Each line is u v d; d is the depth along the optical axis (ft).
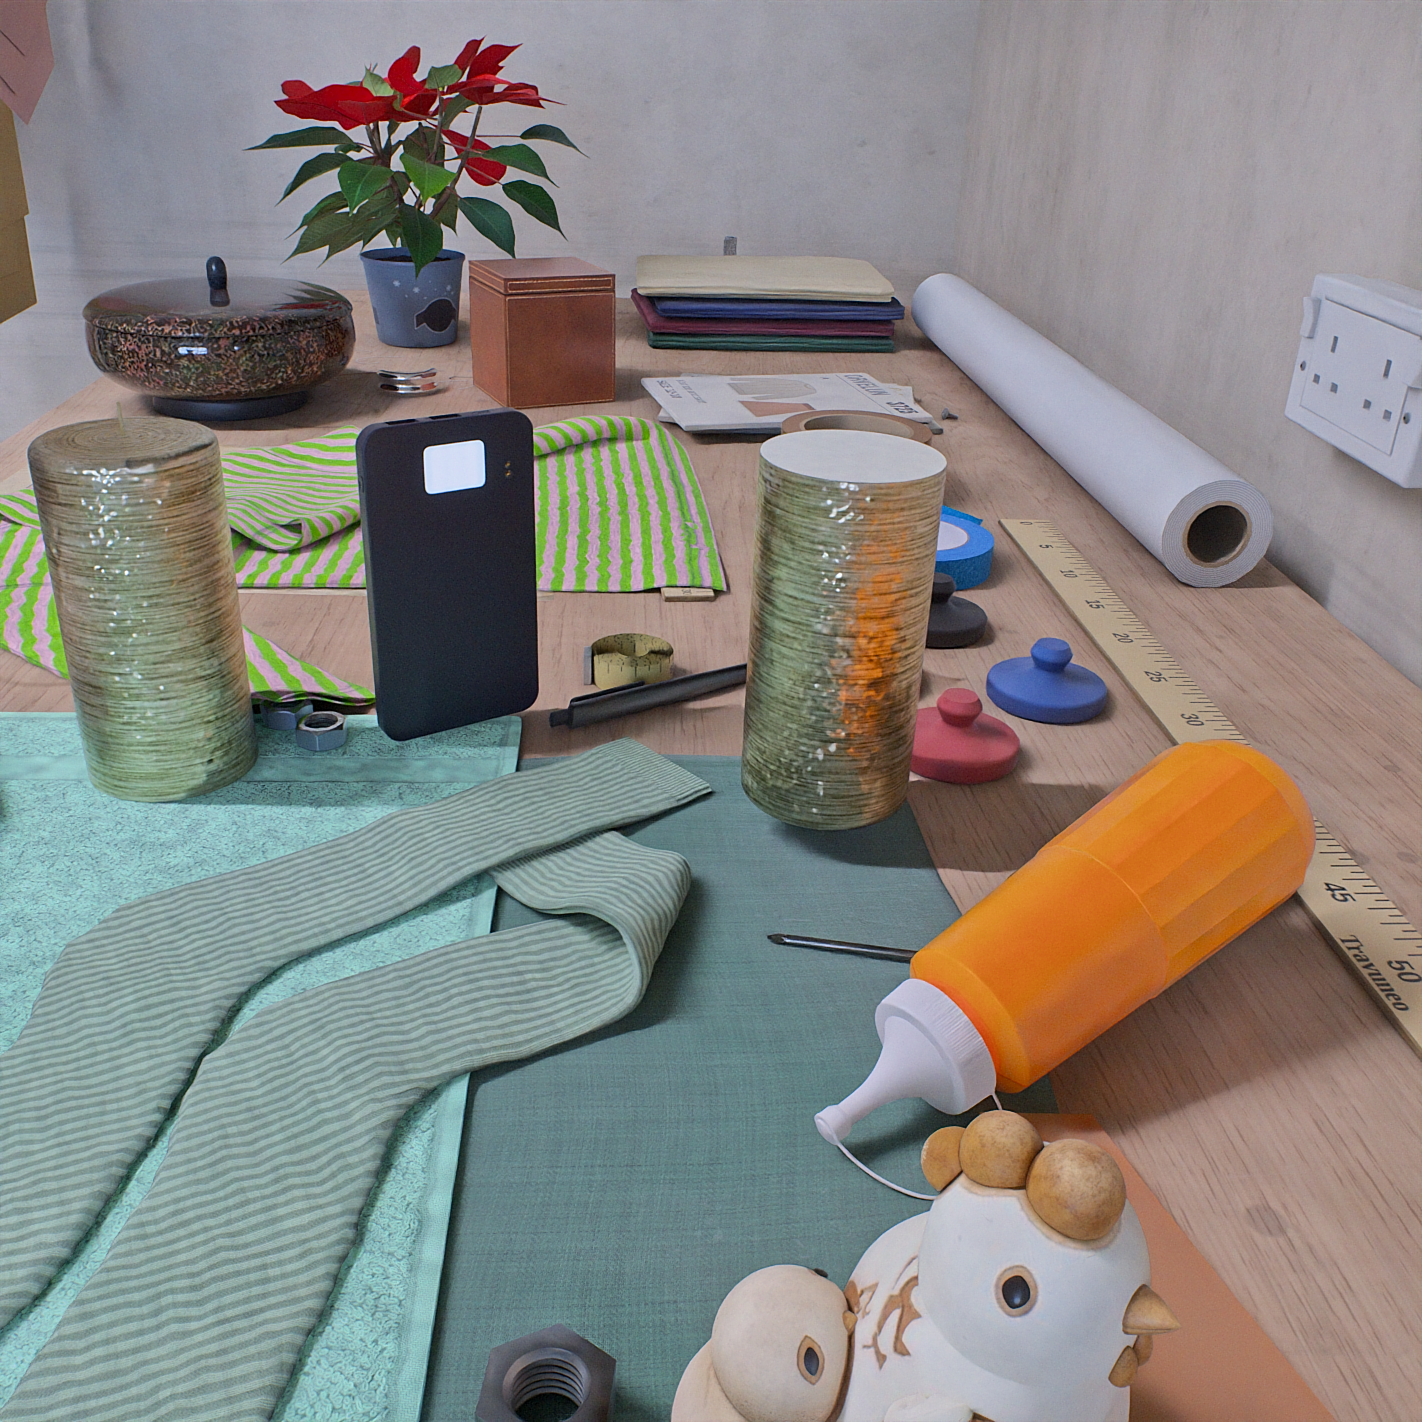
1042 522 3.080
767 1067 1.444
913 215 6.064
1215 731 2.168
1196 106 3.505
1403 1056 1.498
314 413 3.744
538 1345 1.069
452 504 1.927
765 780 1.786
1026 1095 1.420
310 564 2.693
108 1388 1.050
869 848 1.840
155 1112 1.313
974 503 3.231
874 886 1.758
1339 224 2.794
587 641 2.427
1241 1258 1.240
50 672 2.237
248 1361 1.074
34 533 2.795
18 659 2.277
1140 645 2.468
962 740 2.040
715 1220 1.256
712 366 4.443
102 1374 1.060
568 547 2.834
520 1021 1.467
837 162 5.948
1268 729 2.210
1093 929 1.367
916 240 6.112
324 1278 1.149
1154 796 1.470
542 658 2.356
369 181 4.001
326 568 2.676
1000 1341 0.860
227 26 5.592
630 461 3.363
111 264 5.981
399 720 2.016
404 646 1.972
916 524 1.616
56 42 5.586
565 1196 1.275
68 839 1.767
